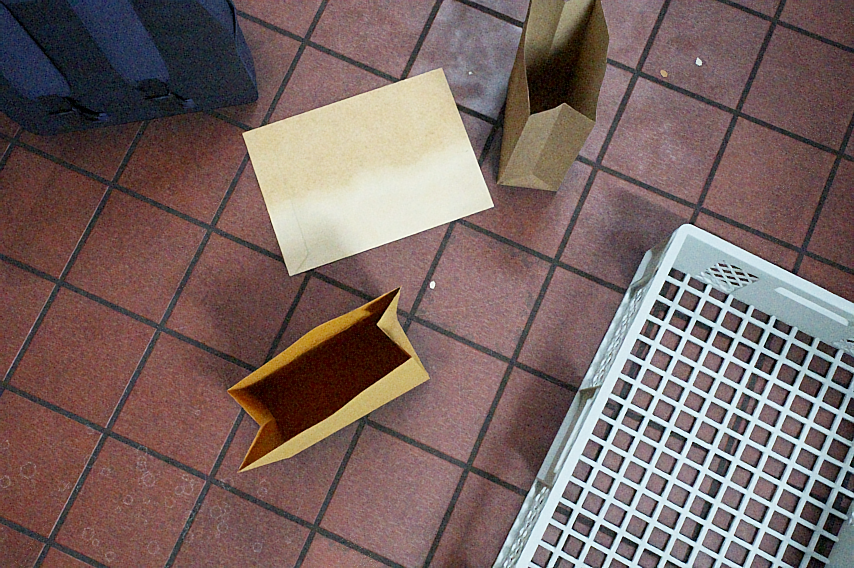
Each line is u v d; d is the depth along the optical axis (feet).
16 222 3.798
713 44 3.960
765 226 3.807
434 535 3.564
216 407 3.656
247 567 3.540
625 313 3.690
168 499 3.587
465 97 3.911
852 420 3.632
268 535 3.562
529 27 3.401
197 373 3.681
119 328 3.715
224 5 3.261
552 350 3.704
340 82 3.922
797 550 3.561
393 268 3.767
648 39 3.964
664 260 3.276
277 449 2.846
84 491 3.592
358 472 3.609
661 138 3.878
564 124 3.119
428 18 3.979
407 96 3.902
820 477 3.589
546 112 2.987
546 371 3.688
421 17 3.980
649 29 3.973
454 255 3.778
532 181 3.754
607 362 3.567
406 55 3.946
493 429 3.643
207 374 3.681
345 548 3.554
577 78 3.559
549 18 3.252
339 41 3.957
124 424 3.642
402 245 3.786
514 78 3.575
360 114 3.886
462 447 3.629
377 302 3.038
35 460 3.615
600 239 3.794
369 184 3.827
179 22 3.048
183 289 3.747
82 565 3.540
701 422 3.652
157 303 3.735
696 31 3.971
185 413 3.651
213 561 3.544
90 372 3.681
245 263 3.769
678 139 3.878
